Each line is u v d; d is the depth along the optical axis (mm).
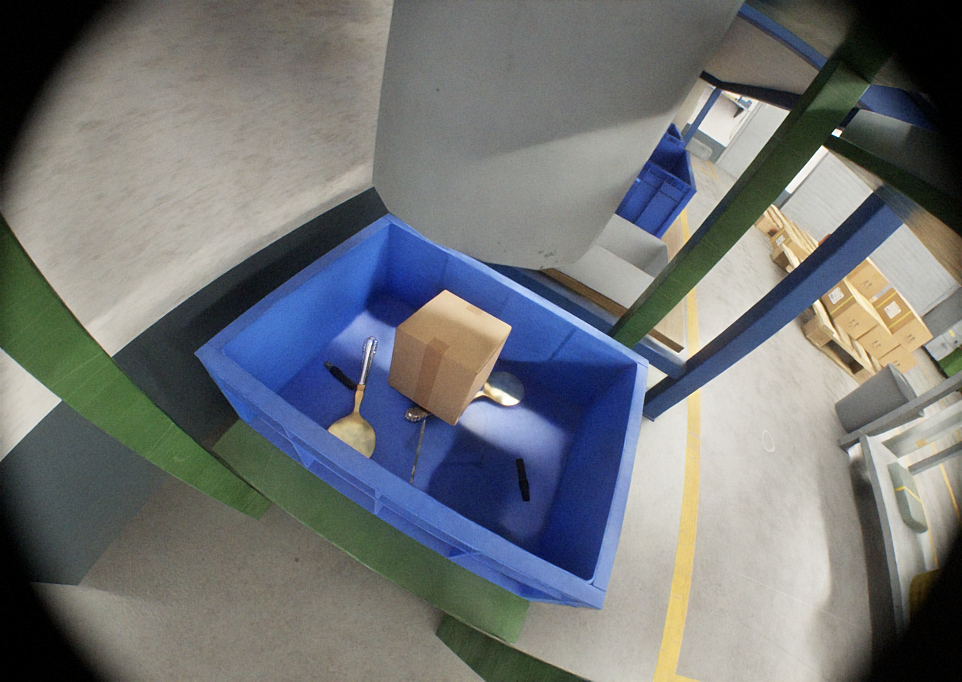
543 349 467
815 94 203
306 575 424
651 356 691
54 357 110
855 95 183
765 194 278
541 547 363
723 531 661
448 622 409
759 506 732
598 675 435
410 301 523
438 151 127
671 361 677
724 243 330
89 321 233
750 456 829
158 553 365
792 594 597
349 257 387
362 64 380
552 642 456
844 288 1452
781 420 975
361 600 427
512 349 494
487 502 387
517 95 103
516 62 95
